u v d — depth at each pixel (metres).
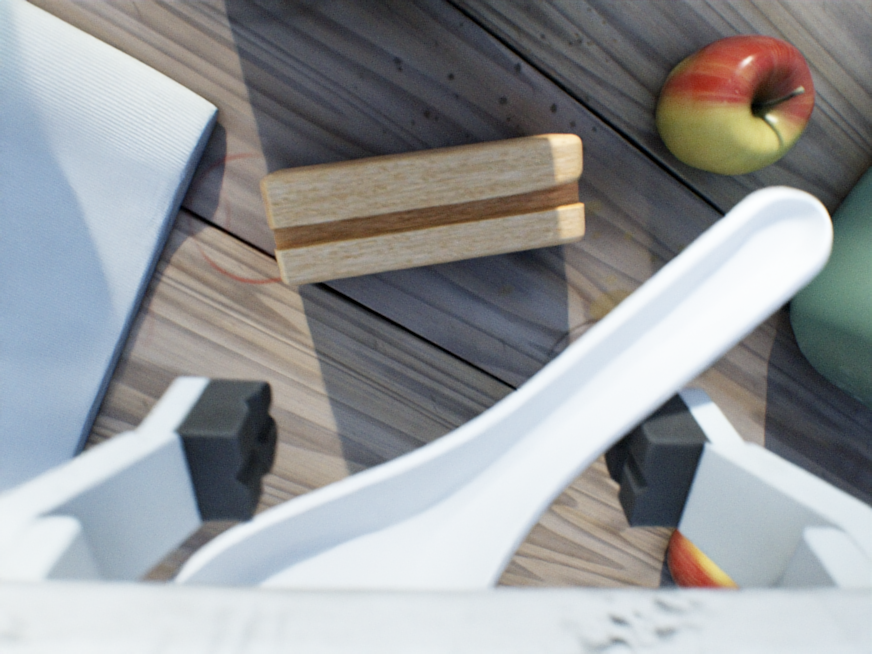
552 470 0.087
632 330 0.084
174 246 0.268
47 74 0.224
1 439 0.281
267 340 0.292
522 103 0.272
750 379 0.350
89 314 0.267
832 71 0.291
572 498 0.360
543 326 0.314
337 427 0.315
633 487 0.086
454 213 0.254
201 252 0.271
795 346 0.348
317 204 0.233
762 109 0.244
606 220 0.299
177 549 0.326
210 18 0.239
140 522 0.075
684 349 0.082
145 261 0.264
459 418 0.326
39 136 0.236
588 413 0.088
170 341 0.284
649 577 0.396
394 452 0.327
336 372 0.304
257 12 0.241
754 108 0.244
